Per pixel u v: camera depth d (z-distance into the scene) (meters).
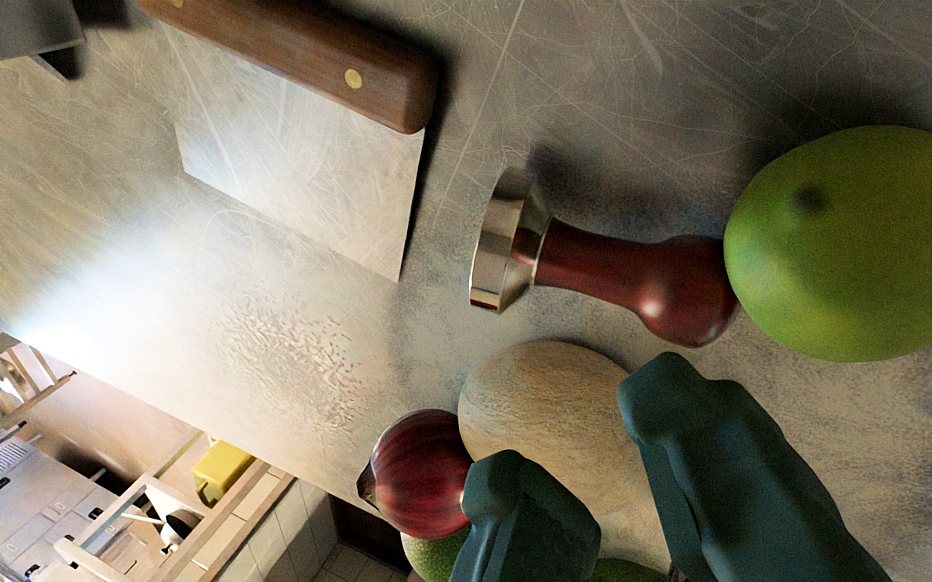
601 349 0.260
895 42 0.152
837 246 0.130
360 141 0.240
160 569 1.870
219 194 0.316
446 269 0.273
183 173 0.319
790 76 0.167
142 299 0.432
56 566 1.841
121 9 0.266
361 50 0.200
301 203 0.285
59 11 0.255
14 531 3.757
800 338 0.147
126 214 0.371
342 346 0.350
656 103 0.188
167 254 0.377
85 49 0.294
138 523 3.964
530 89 0.204
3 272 0.524
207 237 0.345
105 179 0.357
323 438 0.435
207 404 0.495
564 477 0.253
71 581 1.806
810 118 0.171
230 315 0.388
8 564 3.583
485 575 0.106
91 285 0.457
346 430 0.411
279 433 0.464
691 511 0.080
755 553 0.069
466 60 0.208
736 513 0.076
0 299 0.570
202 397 0.491
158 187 0.337
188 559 1.844
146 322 0.452
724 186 0.194
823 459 0.242
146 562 3.966
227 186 0.304
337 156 0.252
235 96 0.257
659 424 0.095
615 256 0.193
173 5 0.225
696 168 0.194
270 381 0.417
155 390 0.530
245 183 0.295
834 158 0.137
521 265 0.191
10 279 0.526
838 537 0.065
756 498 0.076
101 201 0.375
